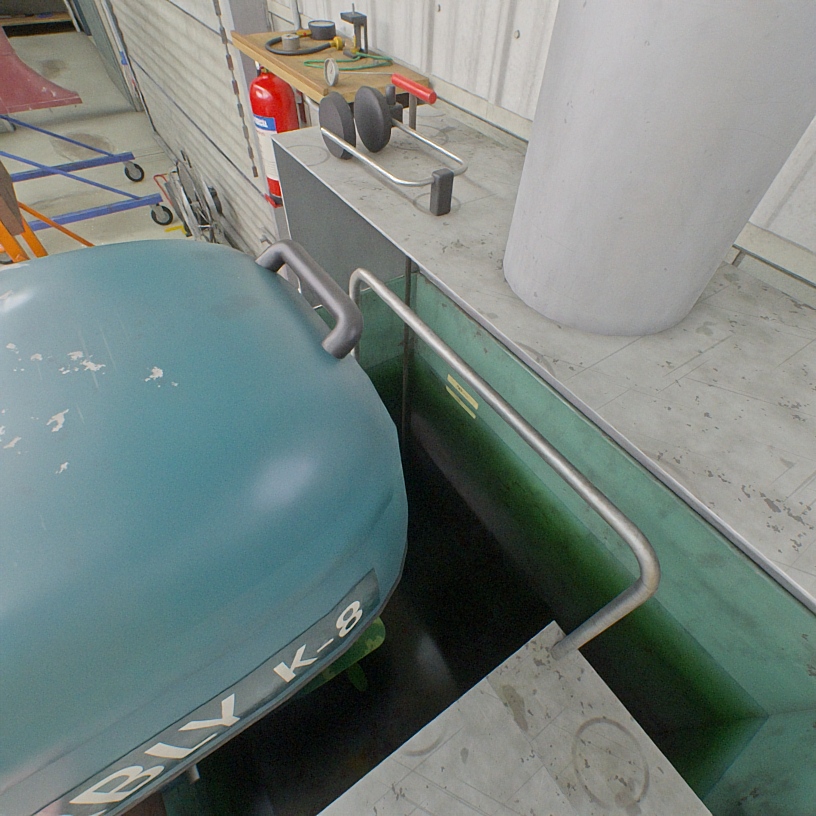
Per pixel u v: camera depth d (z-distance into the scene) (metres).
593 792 0.472
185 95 2.522
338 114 0.589
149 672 0.194
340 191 0.592
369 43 1.100
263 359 0.229
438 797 0.465
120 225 2.878
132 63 3.379
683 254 0.360
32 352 0.212
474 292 0.461
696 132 0.292
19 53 5.125
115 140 3.704
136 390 0.204
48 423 0.189
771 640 0.664
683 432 0.354
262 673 0.253
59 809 0.215
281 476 0.207
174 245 0.292
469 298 0.455
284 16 1.386
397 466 0.282
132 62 3.370
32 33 5.673
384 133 0.627
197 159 2.898
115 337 0.223
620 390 0.380
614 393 0.378
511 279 0.464
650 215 0.336
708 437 0.351
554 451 0.413
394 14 0.997
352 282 0.621
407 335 1.055
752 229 0.598
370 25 1.069
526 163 0.406
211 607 0.199
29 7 5.677
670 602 0.814
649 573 0.363
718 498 0.317
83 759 0.202
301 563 0.223
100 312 0.235
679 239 0.348
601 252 0.369
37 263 0.269
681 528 0.718
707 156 0.302
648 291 0.386
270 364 0.228
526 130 0.828
